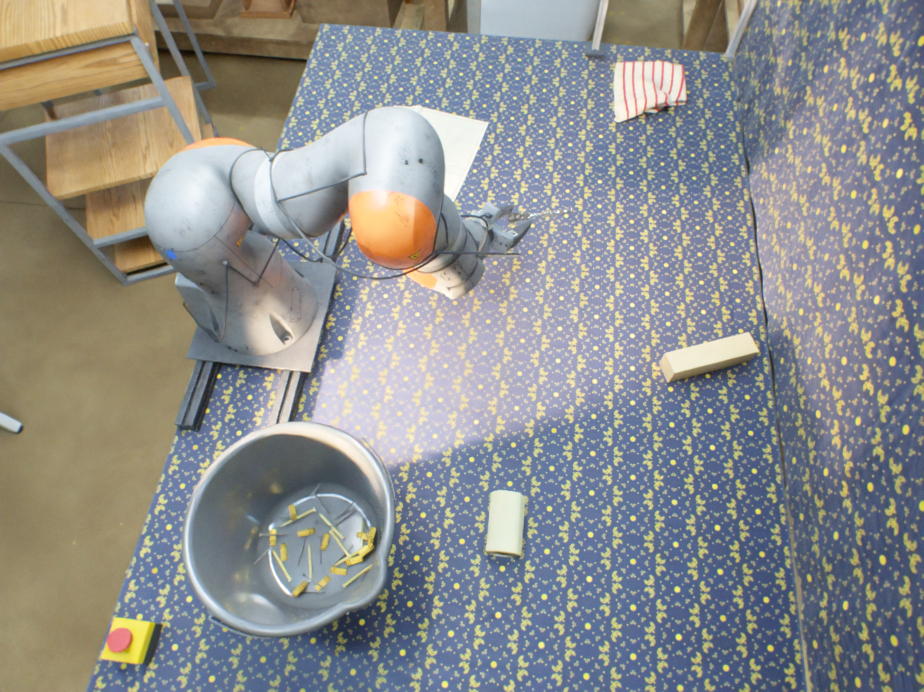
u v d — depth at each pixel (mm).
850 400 1055
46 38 1471
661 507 1229
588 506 1231
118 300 2283
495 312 1439
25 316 2254
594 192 1605
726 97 1767
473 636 1123
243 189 931
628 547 1194
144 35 1620
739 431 1302
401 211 808
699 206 1582
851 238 1095
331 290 1414
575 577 1169
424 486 1251
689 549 1192
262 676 1094
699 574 1170
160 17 1955
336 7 2657
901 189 964
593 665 1100
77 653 1739
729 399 1336
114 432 2045
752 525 1212
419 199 817
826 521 1092
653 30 2983
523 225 1422
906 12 994
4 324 2238
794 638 1118
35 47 1479
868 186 1060
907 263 932
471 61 1841
